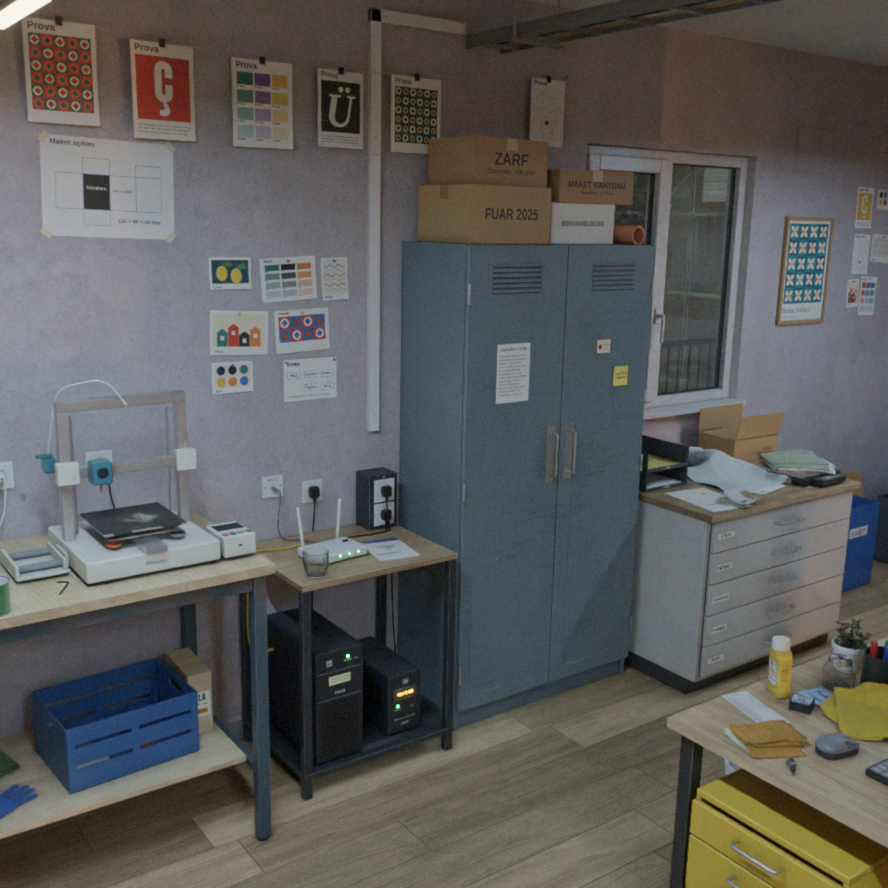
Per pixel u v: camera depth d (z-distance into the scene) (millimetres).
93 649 3282
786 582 4182
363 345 3662
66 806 2781
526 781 3424
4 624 2462
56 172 2935
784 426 5264
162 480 3309
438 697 3810
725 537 3935
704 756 3609
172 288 3205
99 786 2881
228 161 3232
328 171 3446
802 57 4781
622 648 4194
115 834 3086
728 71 4504
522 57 3829
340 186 3483
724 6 2927
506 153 3464
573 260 3620
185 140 3112
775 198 4865
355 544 3416
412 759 3548
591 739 3711
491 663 3766
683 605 4033
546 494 3766
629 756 3598
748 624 4142
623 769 3512
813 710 2410
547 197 3594
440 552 3462
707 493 4168
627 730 3782
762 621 4197
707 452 4477
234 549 2887
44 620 2519
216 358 3338
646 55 4197
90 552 2732
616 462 3956
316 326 3532
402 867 2958
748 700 2452
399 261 3683
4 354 2948
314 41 3325
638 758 3586
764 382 5092
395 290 3697
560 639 3963
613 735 3743
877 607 5057
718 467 4417
